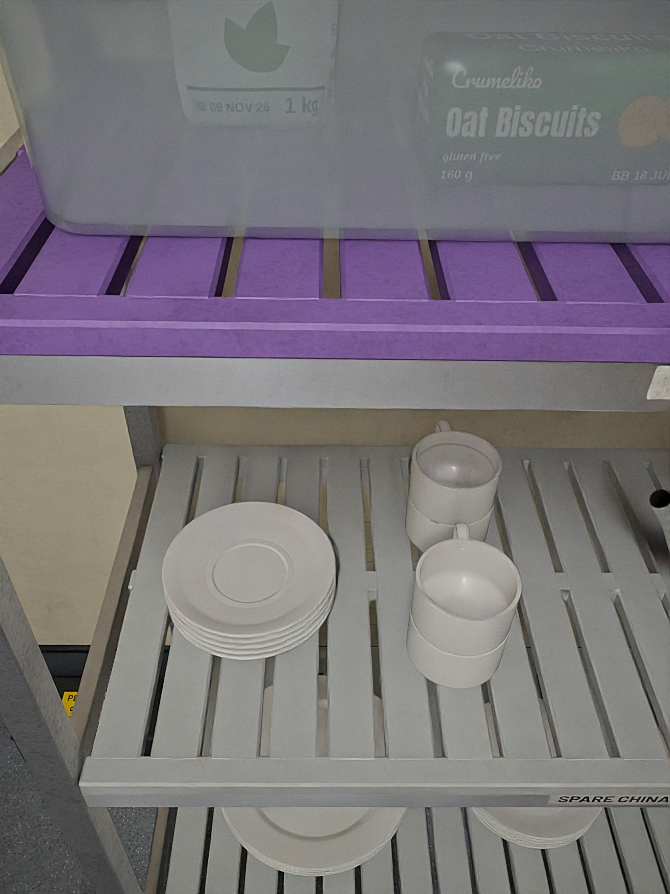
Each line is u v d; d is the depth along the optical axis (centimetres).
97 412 88.0
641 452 86.8
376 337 30.2
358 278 32.8
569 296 31.9
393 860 106.7
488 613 62.0
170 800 58.8
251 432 90.2
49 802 58.2
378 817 90.9
